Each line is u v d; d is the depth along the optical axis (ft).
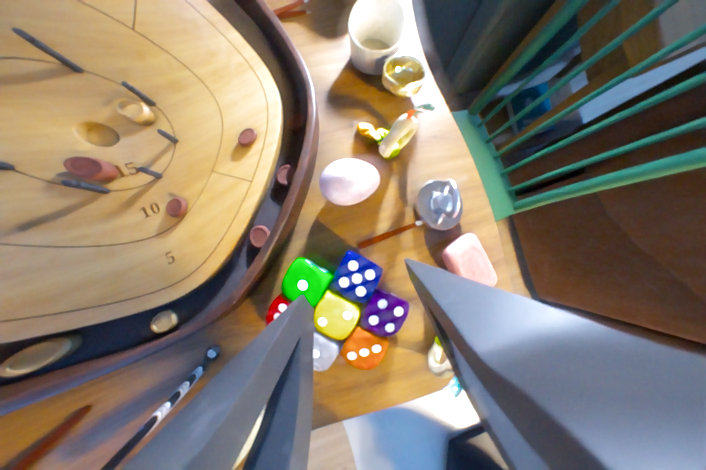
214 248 0.895
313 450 3.022
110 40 1.005
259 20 1.063
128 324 0.909
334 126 1.053
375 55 0.952
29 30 0.995
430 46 3.909
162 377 0.908
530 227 2.909
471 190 1.018
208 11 1.037
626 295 2.297
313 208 1.003
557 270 2.695
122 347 0.899
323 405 0.893
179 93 0.989
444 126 1.060
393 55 0.982
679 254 1.987
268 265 0.909
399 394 0.901
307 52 1.121
